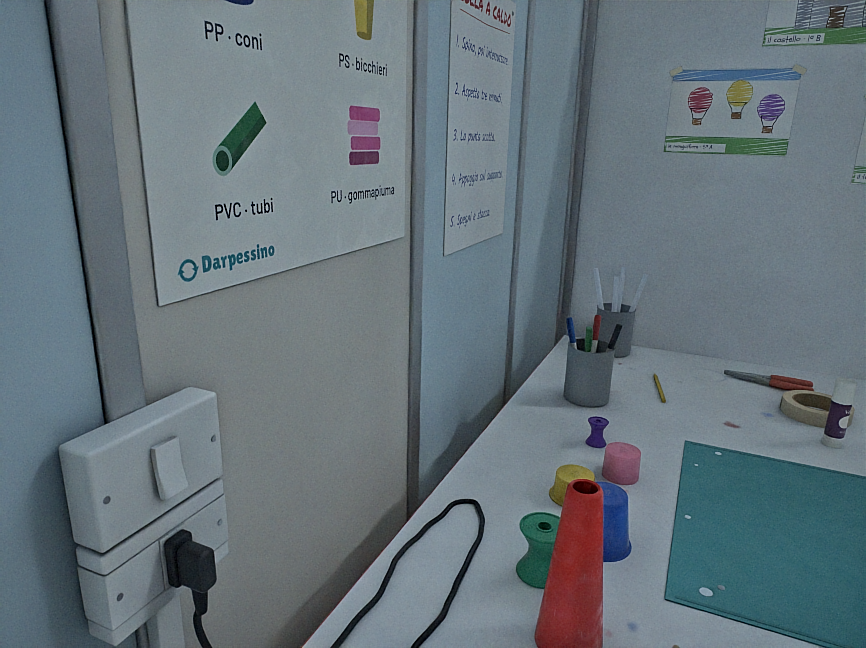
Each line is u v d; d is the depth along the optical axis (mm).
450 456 1155
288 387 652
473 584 666
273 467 648
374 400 838
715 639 601
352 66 672
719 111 1605
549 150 1497
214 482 519
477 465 909
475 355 1204
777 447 989
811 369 1673
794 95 1530
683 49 1603
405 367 915
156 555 468
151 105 445
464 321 1120
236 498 600
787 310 1660
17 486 397
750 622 621
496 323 1301
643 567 700
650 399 1161
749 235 1651
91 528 418
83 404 432
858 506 829
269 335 611
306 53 597
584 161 1776
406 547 715
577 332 1915
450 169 957
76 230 409
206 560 468
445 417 1100
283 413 651
